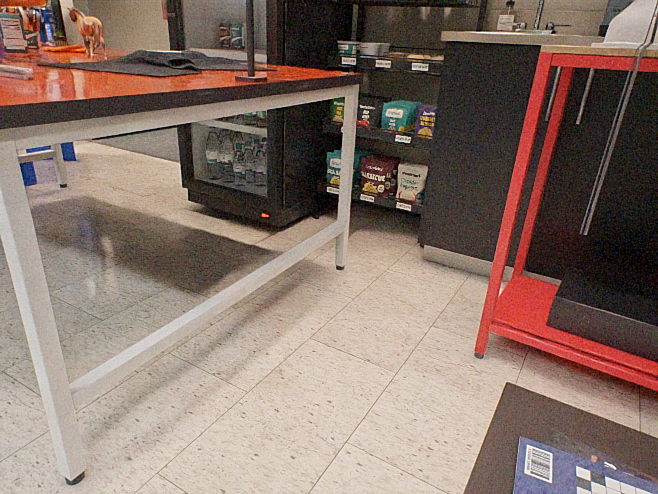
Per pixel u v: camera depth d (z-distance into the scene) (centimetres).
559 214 168.2
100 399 123.1
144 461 106.5
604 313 128.0
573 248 169.6
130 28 391.8
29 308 81.8
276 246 215.7
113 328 151.7
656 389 120.8
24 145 74.3
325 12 216.5
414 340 153.8
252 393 127.7
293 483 103.1
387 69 208.9
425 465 109.2
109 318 156.7
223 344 146.8
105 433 113.1
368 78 250.6
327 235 176.1
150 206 254.9
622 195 156.5
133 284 177.8
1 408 119.0
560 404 64.5
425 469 108.2
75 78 106.0
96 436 112.2
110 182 289.3
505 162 171.7
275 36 191.7
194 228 230.2
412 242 227.9
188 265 194.2
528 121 117.2
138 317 158.1
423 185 215.0
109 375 100.6
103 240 212.2
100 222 231.1
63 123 78.8
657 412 129.5
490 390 133.7
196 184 244.4
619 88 147.4
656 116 145.1
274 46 193.5
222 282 182.6
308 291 179.5
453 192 185.4
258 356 142.2
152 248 207.2
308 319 161.9
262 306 168.1
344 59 213.7
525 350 152.1
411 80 239.2
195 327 121.6
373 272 196.7
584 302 131.4
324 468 107.0
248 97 116.3
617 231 160.7
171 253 203.6
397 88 244.3
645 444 58.9
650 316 126.4
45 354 86.4
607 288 139.8
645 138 148.3
